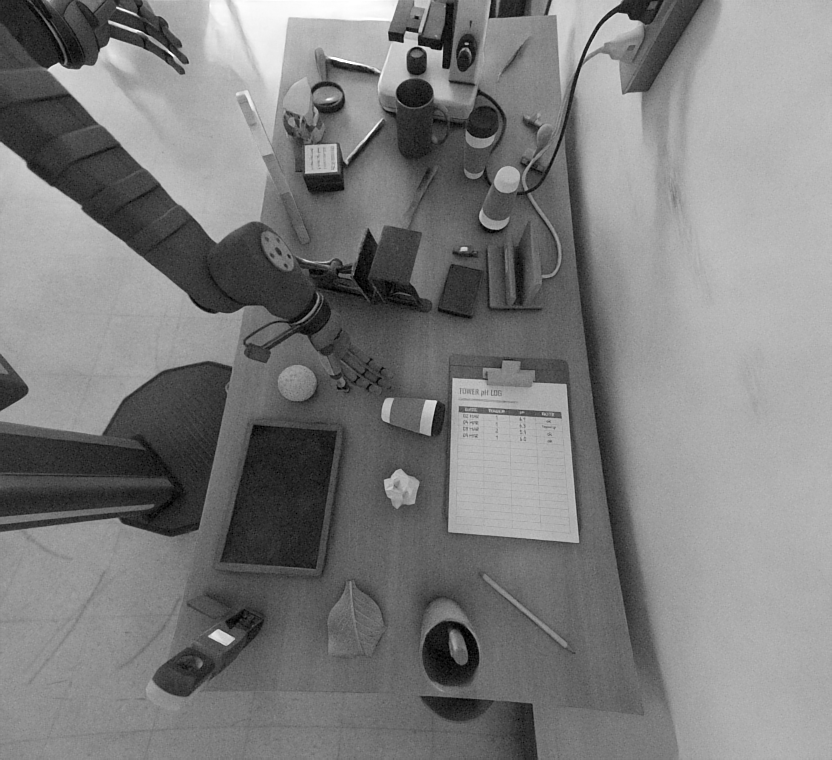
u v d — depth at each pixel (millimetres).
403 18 697
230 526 530
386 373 558
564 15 932
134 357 1462
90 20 540
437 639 491
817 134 333
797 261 336
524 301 619
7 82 275
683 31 505
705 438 420
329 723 1094
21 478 689
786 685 347
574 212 791
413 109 665
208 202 1693
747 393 372
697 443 431
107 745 1100
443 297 642
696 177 454
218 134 1814
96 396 1415
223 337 1484
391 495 510
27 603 1211
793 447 332
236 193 1708
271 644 497
